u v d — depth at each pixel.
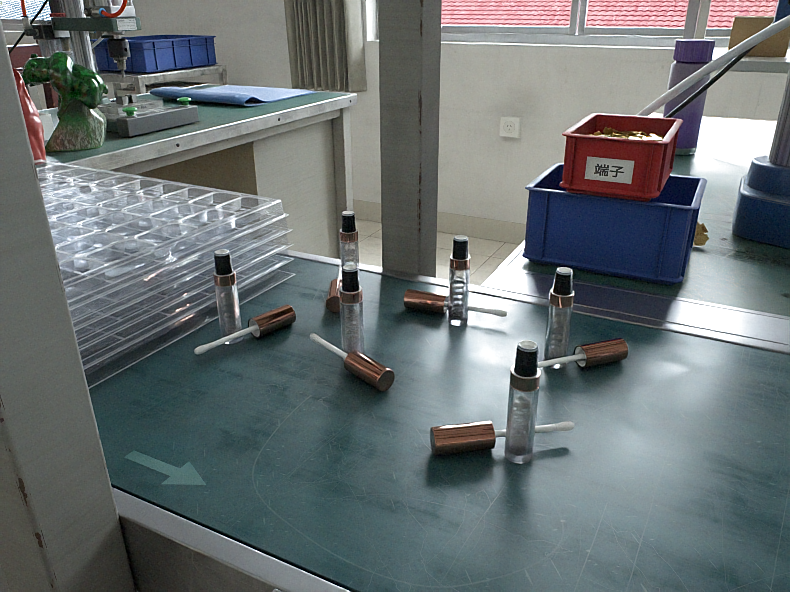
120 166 1.265
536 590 0.321
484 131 2.814
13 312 0.288
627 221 0.650
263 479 0.397
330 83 2.978
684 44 1.128
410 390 0.486
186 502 0.379
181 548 0.351
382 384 0.480
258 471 0.403
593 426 0.444
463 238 0.560
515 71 2.659
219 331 0.573
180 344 0.552
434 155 0.665
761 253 0.741
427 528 0.359
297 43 2.976
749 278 0.675
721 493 0.383
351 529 0.359
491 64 2.694
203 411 0.462
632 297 0.632
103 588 0.367
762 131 1.407
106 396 0.480
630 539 0.351
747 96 2.321
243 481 0.395
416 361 0.524
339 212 2.109
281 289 0.655
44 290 0.299
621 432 0.438
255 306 0.619
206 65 2.941
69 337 0.316
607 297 0.632
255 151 1.702
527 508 0.373
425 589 0.322
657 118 0.717
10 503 0.320
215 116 1.621
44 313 0.302
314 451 0.421
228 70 3.313
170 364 0.522
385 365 0.519
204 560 0.345
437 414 0.458
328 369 0.514
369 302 0.626
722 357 0.528
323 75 2.984
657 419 0.451
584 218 0.668
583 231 0.674
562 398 0.475
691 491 0.385
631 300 0.625
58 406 0.318
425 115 0.628
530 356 0.379
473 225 3.003
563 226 0.682
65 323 0.313
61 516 0.332
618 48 2.454
